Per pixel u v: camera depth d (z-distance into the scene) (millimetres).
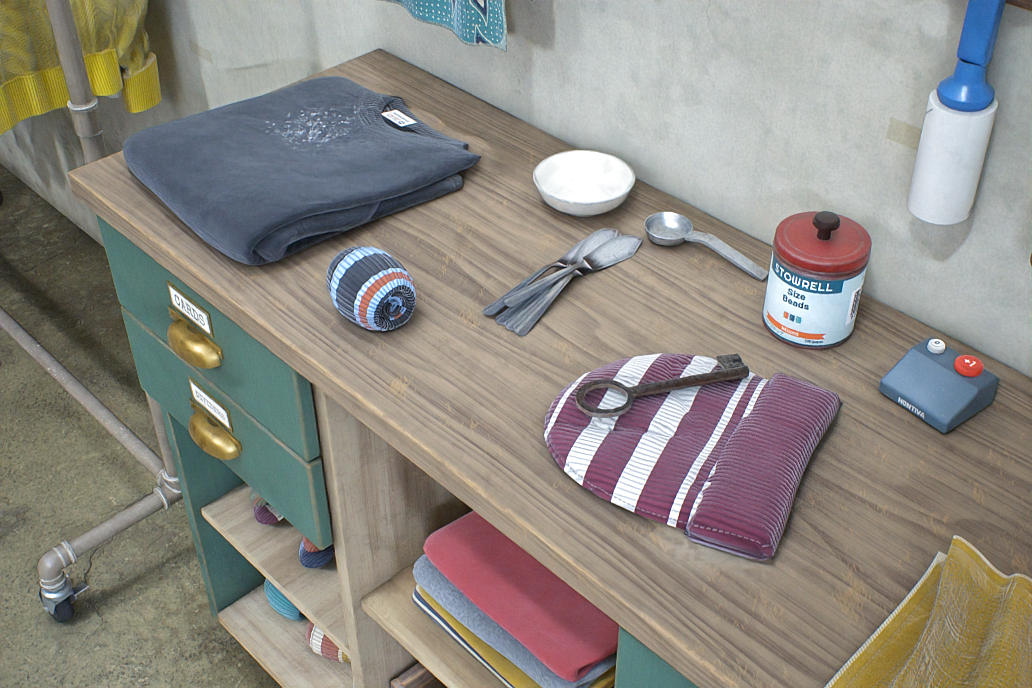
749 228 1223
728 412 985
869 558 899
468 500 975
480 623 1252
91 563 1967
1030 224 993
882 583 881
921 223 1070
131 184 1301
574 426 979
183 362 1347
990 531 919
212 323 1233
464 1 1213
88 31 1778
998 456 980
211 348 1258
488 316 1123
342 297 1084
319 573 1562
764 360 1073
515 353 1082
